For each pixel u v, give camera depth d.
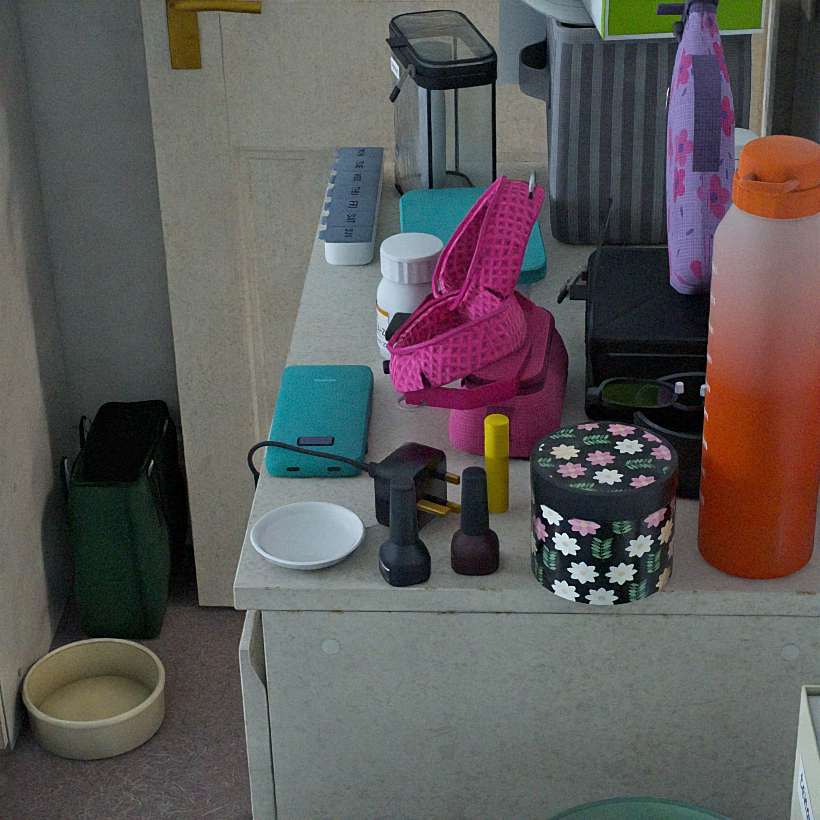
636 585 1.192
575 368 1.464
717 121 1.312
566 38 1.559
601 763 1.277
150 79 2.697
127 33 2.891
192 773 2.788
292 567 1.224
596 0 1.549
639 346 1.353
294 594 1.224
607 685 1.246
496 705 1.259
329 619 1.232
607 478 1.173
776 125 1.790
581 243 1.651
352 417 1.376
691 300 1.397
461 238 1.407
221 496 3.025
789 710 1.248
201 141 2.735
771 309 1.121
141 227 3.046
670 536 1.200
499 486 1.279
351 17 2.627
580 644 1.231
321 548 1.251
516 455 1.343
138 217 3.038
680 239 1.329
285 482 1.332
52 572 3.074
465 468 1.209
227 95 2.698
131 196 3.021
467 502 1.208
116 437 3.201
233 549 3.072
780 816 1.291
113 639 2.953
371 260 1.641
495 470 1.273
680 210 1.330
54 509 3.085
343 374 1.432
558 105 1.588
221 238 2.807
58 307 3.123
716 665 1.233
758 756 1.267
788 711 1.248
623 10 1.518
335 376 1.430
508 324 1.294
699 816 1.142
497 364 1.345
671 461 1.188
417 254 1.437
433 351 1.272
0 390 2.768
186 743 2.847
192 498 3.032
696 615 1.216
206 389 2.933
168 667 3.008
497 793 1.295
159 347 3.149
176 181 2.769
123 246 3.064
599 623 1.222
